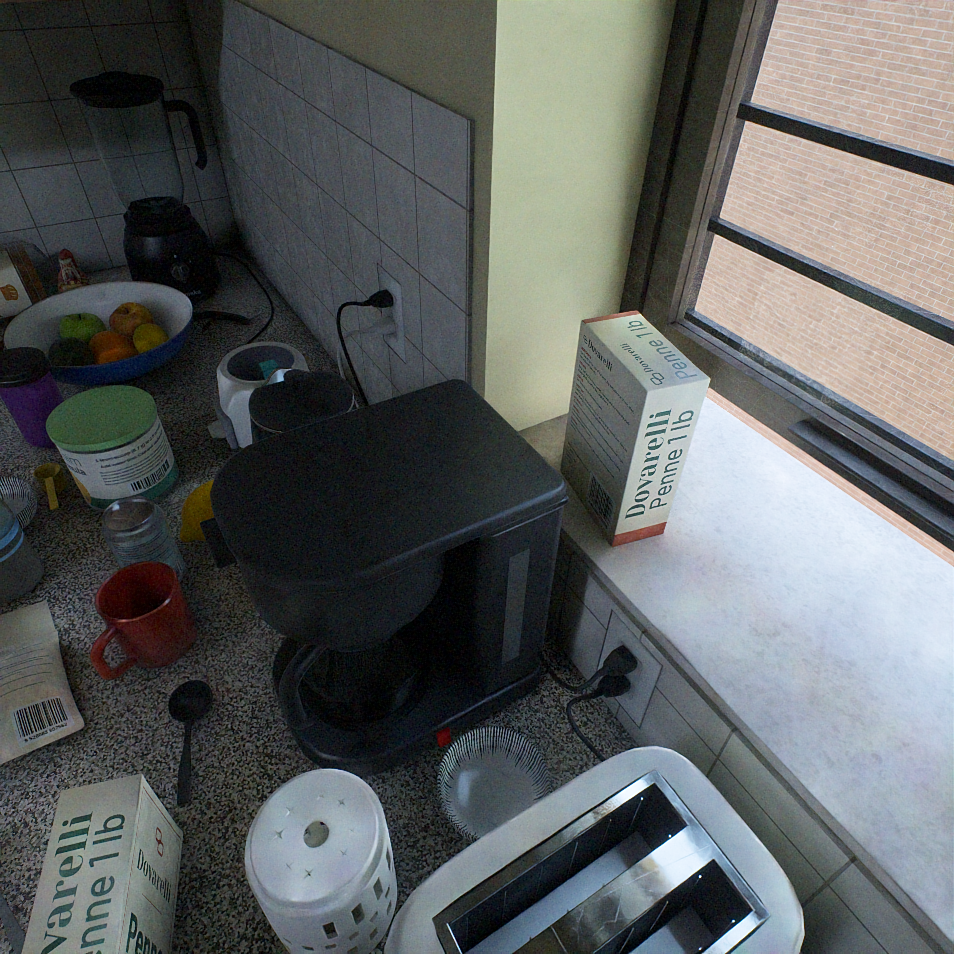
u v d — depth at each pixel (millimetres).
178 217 1303
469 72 564
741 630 600
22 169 1308
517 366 742
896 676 569
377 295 863
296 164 1028
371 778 667
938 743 526
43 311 1179
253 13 966
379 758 644
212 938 570
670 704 613
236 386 952
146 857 533
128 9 1251
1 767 674
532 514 534
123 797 531
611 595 645
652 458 598
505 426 592
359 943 531
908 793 498
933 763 515
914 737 530
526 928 474
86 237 1427
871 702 551
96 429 870
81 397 921
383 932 565
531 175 606
